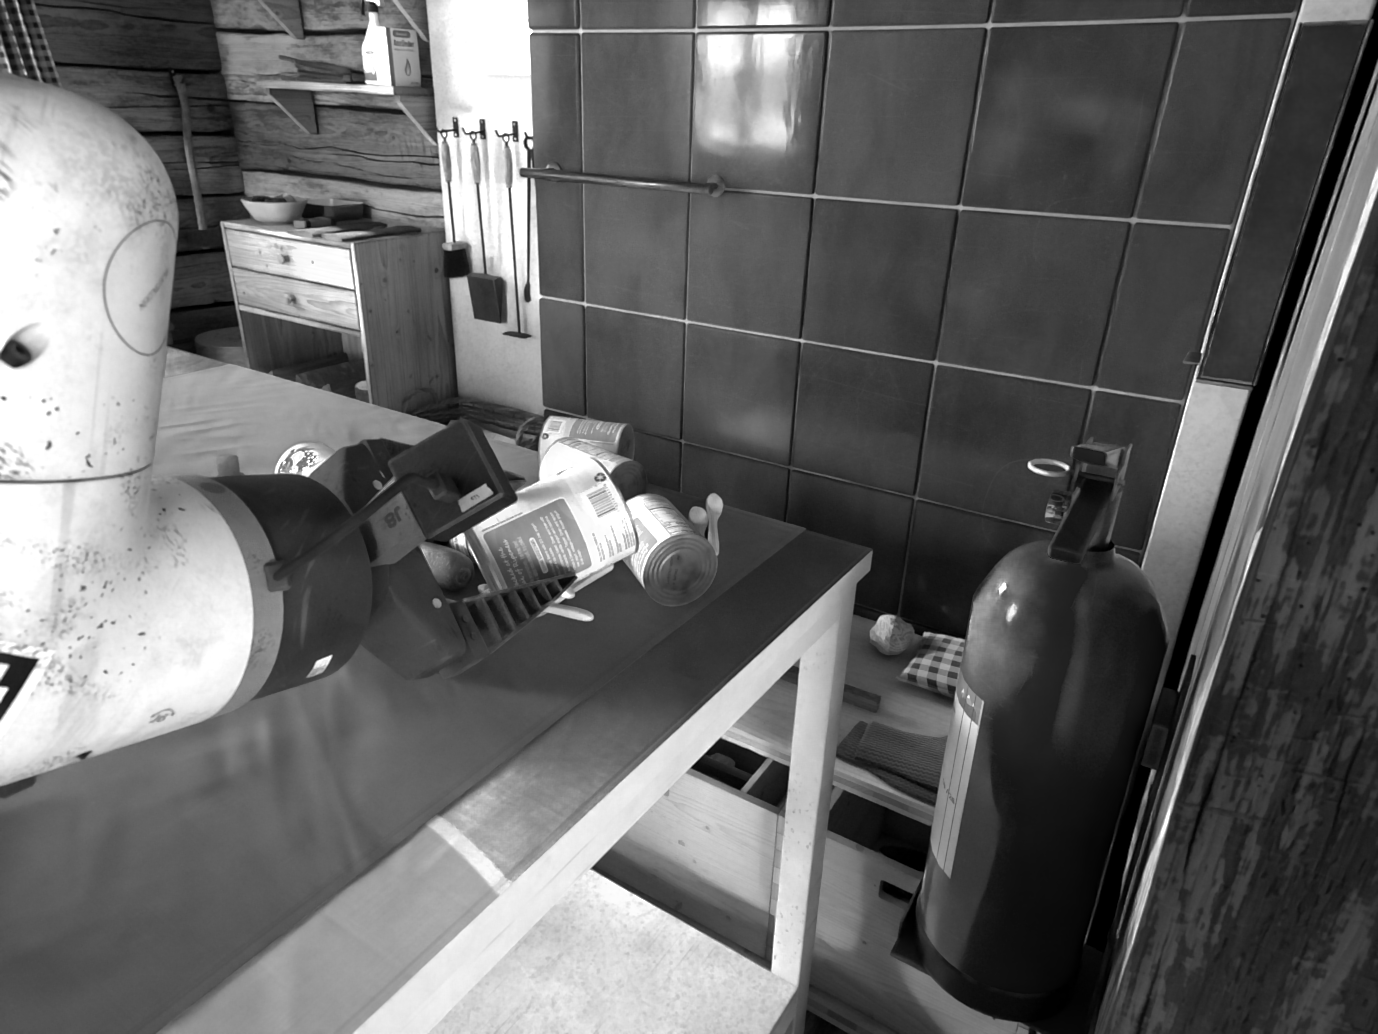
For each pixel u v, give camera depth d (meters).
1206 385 1.196
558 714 0.724
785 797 1.524
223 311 3.787
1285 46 1.055
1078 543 0.634
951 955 0.847
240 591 0.357
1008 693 0.726
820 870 1.188
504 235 3.021
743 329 1.534
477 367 3.291
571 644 0.816
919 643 1.518
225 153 3.643
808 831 1.132
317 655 0.404
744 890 1.423
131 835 0.601
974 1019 1.260
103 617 0.308
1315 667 0.328
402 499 0.425
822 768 1.088
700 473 1.681
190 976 0.510
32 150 0.257
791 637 0.868
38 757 0.309
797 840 1.147
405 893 0.563
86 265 0.270
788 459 1.571
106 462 0.293
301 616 0.385
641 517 0.896
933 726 1.318
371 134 3.261
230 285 3.783
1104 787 0.737
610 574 0.937
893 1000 1.330
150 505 0.343
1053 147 1.201
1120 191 1.178
